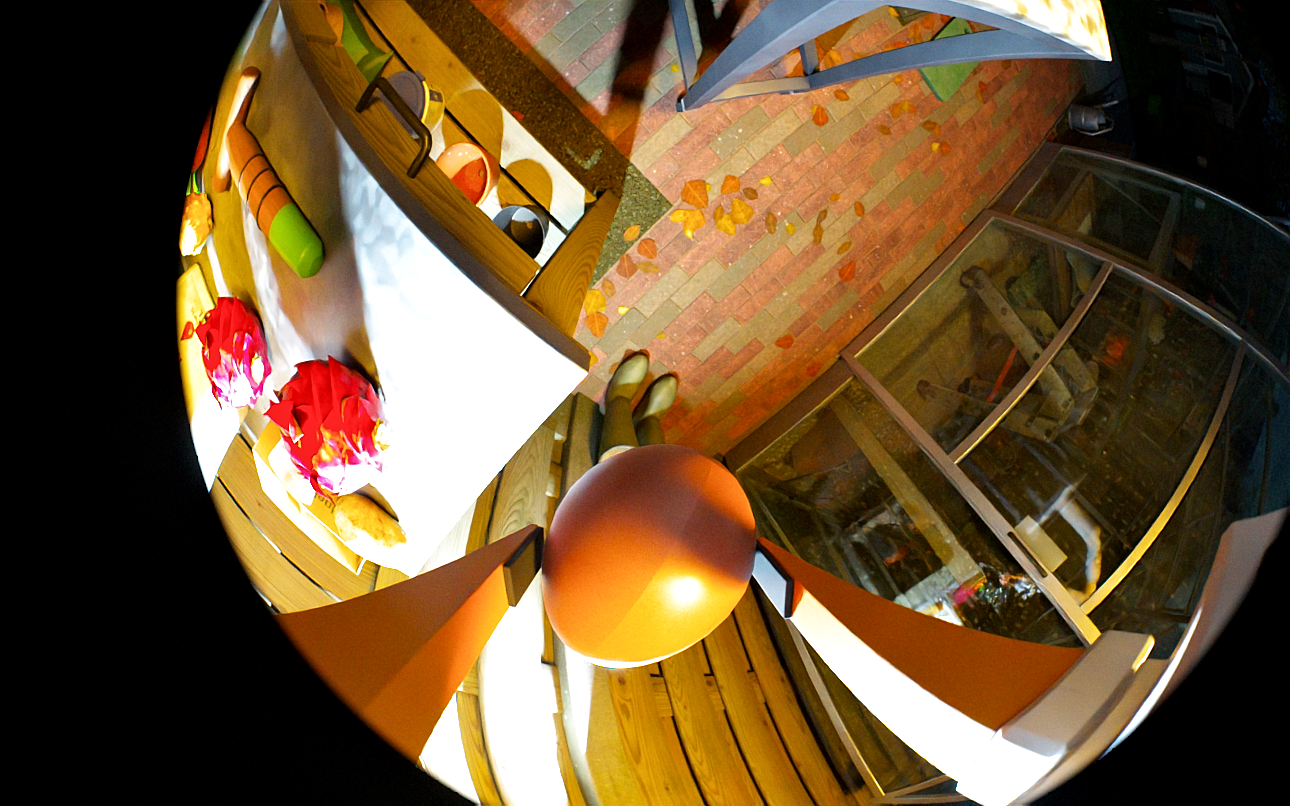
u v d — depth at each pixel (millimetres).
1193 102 2114
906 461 2072
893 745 490
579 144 889
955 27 984
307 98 64
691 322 1221
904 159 1199
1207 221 654
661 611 59
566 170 708
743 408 1447
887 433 1848
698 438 1452
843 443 1673
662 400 1220
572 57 772
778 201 1136
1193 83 1758
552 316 274
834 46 960
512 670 287
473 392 188
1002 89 1184
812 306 1339
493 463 214
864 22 942
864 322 1448
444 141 571
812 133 1070
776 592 71
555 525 72
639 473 81
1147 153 1854
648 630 56
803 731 496
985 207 1416
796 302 1312
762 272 1222
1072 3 148
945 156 1242
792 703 607
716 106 957
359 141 109
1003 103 1218
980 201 1387
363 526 145
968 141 1244
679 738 353
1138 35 1292
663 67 867
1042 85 1232
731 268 1185
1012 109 1242
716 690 555
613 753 216
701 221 1088
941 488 2523
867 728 574
